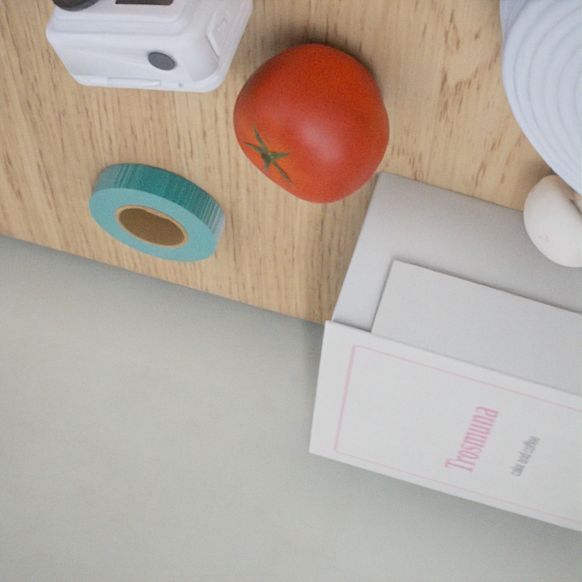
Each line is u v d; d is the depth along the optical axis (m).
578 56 0.463
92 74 0.578
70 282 0.872
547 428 0.665
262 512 0.810
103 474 0.819
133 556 0.798
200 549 0.800
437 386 0.661
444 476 0.759
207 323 0.860
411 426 0.712
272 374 0.846
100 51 0.561
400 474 0.776
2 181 0.806
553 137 0.511
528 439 0.683
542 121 0.504
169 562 0.797
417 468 0.760
